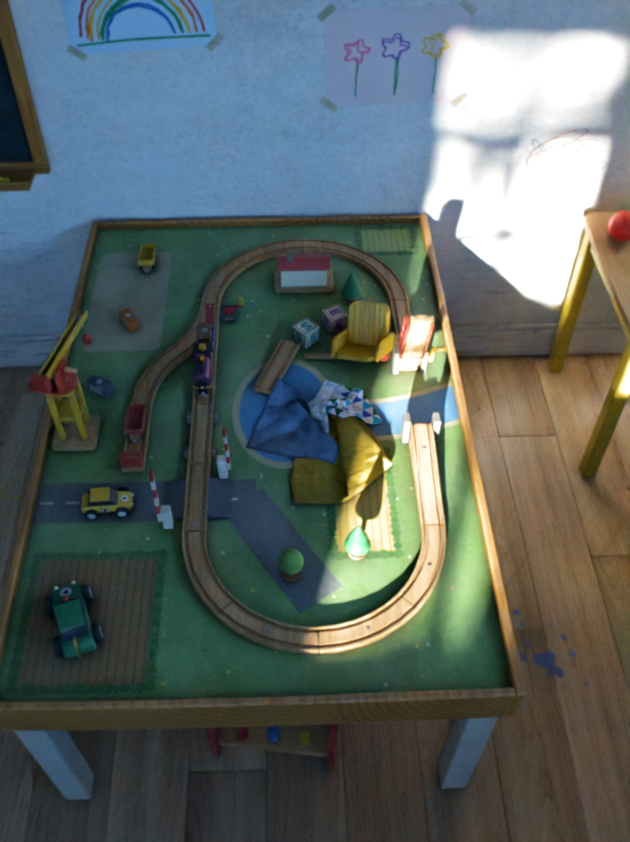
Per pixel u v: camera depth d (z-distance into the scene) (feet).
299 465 4.895
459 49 5.556
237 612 4.241
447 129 6.015
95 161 6.111
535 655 5.754
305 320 5.567
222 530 4.618
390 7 5.329
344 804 5.098
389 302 5.857
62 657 4.112
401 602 4.281
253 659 4.113
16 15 5.275
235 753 5.308
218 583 4.364
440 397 5.285
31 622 4.238
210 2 5.265
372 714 4.040
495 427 7.147
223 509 4.695
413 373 5.425
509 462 6.895
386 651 4.142
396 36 5.477
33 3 5.222
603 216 6.426
